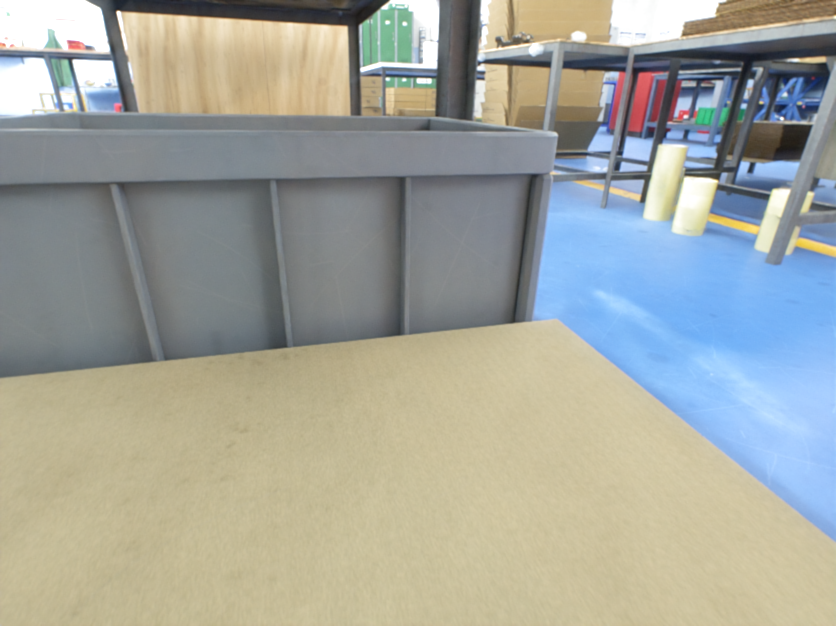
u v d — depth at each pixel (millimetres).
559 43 1751
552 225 1789
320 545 189
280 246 313
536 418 268
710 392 769
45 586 171
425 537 194
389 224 341
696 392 768
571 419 268
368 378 303
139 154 267
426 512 206
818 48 1744
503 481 223
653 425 265
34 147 252
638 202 2248
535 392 292
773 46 1735
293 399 280
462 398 285
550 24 3412
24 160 253
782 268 1373
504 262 382
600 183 2757
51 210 280
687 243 1598
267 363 317
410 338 354
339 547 189
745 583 178
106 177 267
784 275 1316
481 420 266
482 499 213
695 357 875
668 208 1876
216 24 1329
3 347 304
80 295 303
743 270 1348
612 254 1462
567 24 3429
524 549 190
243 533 194
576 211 2030
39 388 284
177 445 241
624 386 301
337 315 360
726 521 205
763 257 1469
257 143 281
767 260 1412
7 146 249
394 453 239
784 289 1214
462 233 360
